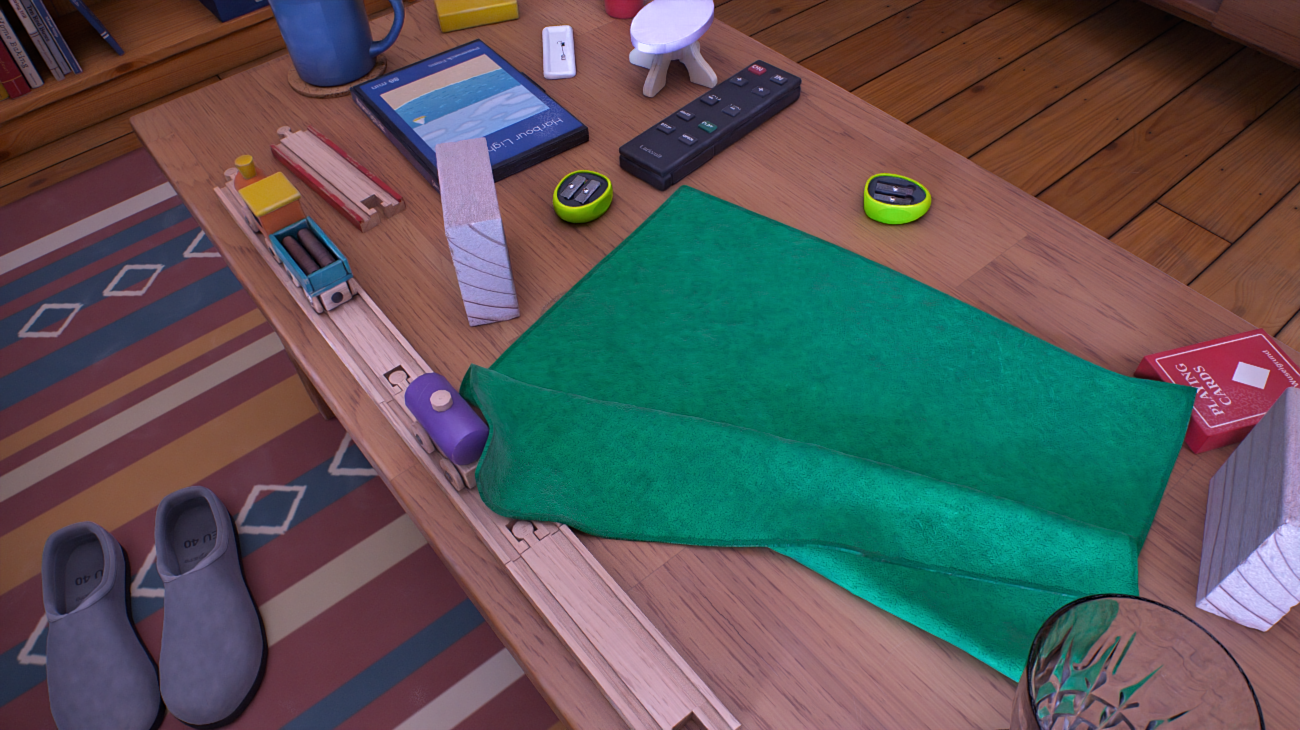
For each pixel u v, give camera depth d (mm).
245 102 799
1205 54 1597
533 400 543
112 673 830
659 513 499
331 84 796
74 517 1010
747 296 613
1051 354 571
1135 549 465
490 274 572
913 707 429
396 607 927
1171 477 510
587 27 866
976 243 645
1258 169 1372
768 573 479
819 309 603
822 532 480
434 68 799
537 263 645
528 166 718
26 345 1193
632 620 454
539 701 859
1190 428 518
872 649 449
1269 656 438
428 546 974
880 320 595
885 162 711
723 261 637
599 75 807
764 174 705
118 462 1060
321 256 589
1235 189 1341
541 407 541
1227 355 544
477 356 588
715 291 617
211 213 696
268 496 1022
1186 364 540
